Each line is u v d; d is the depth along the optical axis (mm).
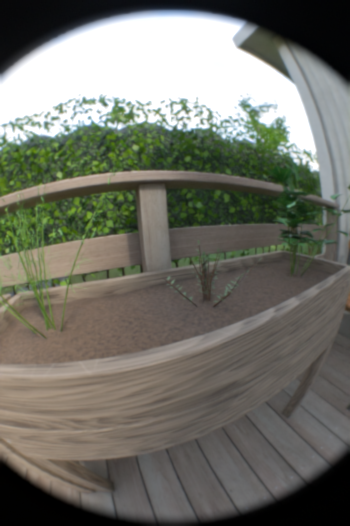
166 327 255
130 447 168
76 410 126
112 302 357
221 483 270
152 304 334
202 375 165
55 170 1213
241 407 225
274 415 508
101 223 1570
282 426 437
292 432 388
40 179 1223
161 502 212
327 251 889
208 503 196
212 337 170
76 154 1258
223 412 208
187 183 454
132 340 228
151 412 157
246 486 231
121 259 500
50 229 1442
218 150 1650
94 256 472
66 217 1476
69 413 124
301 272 422
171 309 315
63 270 449
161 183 423
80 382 122
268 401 596
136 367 137
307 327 235
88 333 242
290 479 193
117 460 378
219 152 1834
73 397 122
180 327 251
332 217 801
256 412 556
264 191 559
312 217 2678
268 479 230
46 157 1157
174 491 256
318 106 599
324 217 919
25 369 113
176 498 227
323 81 429
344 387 460
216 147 1709
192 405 176
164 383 151
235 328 179
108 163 1379
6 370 103
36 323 257
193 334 233
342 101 407
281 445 351
